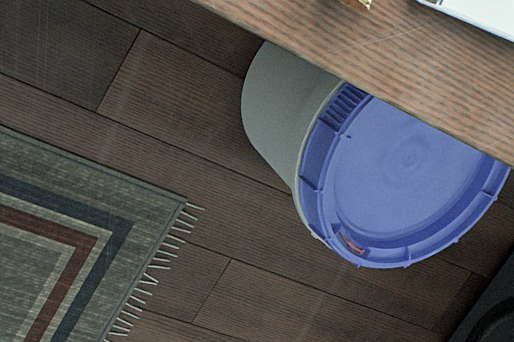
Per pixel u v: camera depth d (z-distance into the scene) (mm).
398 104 641
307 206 1490
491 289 2038
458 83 649
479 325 2037
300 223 1820
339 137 1401
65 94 1534
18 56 1478
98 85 1545
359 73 619
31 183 1585
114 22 1502
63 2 1460
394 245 1567
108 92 1557
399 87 635
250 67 1613
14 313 1699
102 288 1735
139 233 1704
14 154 1549
